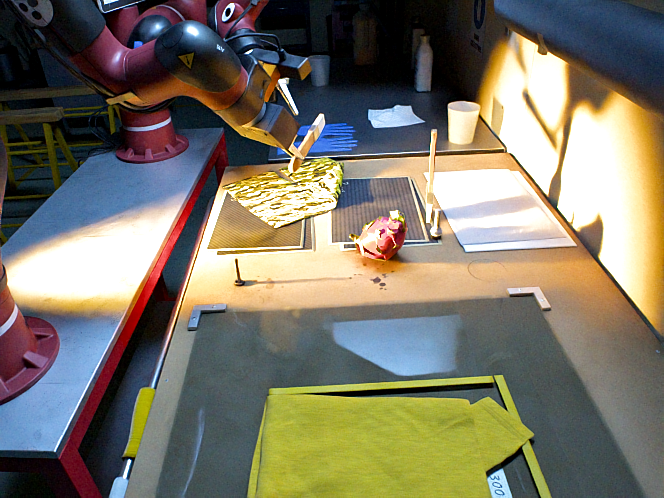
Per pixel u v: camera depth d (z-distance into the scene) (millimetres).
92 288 956
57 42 699
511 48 1334
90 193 1290
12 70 5519
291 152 1004
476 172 1275
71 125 4438
